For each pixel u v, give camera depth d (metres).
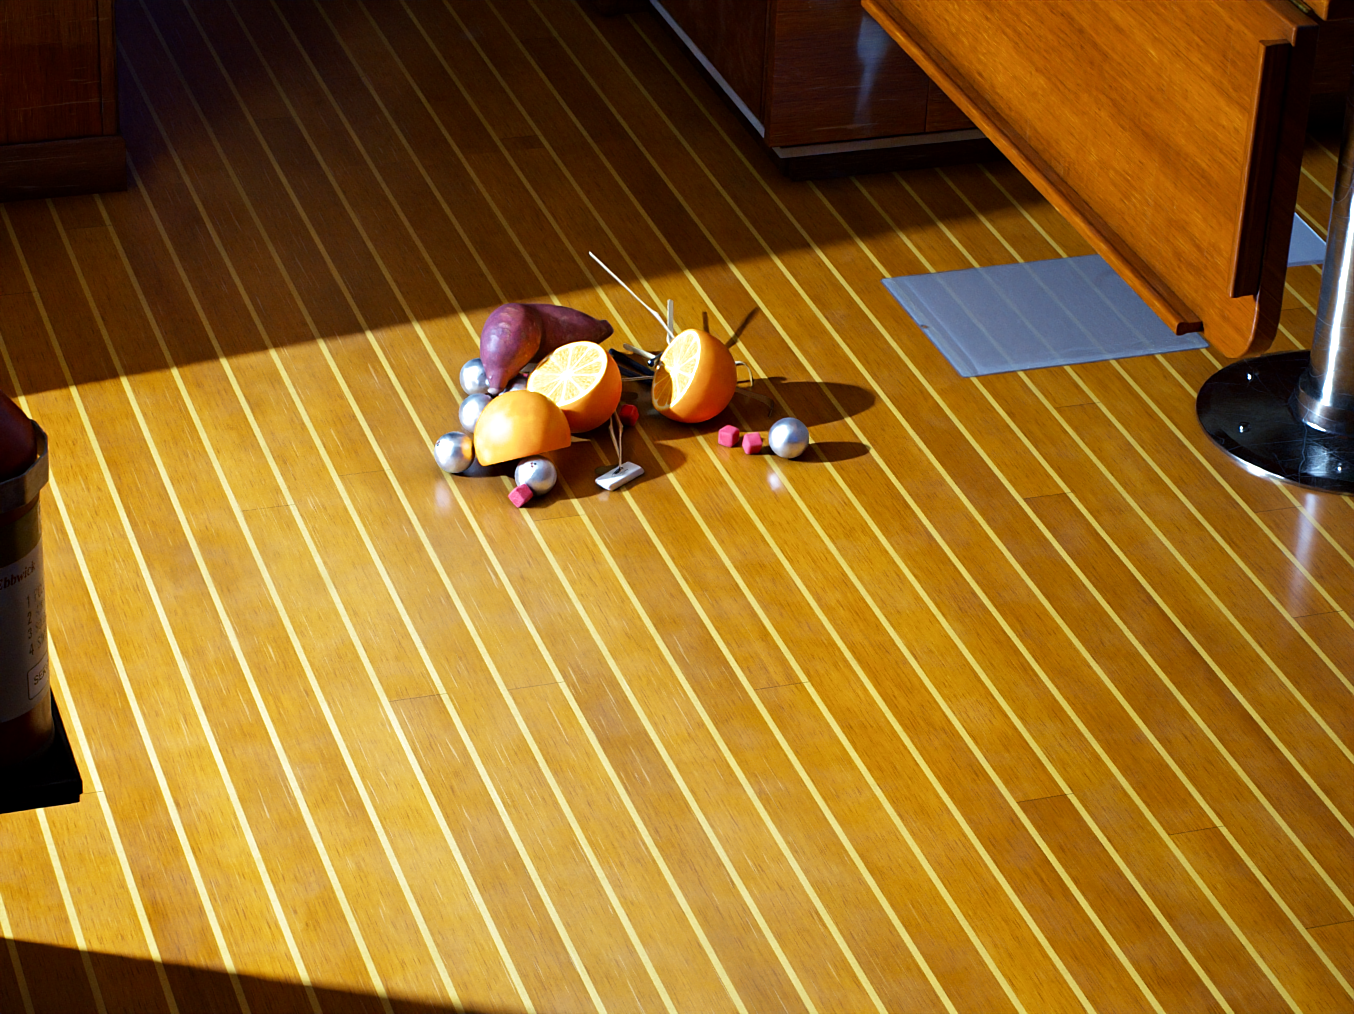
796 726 3.386
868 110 4.364
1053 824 3.267
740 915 3.125
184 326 4.024
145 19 4.774
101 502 3.681
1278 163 3.144
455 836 3.206
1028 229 4.347
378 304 4.093
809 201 4.386
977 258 4.271
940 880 3.184
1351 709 3.458
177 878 3.132
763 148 4.501
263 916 3.091
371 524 3.669
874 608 3.575
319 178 4.375
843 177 4.450
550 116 4.566
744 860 3.196
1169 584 3.643
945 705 3.429
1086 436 3.904
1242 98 3.189
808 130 4.350
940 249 4.288
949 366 4.030
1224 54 3.211
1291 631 3.576
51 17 4.190
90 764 3.275
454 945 3.069
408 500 3.715
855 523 3.718
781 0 4.252
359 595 3.550
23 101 4.230
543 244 4.247
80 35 4.213
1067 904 3.162
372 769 3.290
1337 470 3.842
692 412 3.843
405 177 4.389
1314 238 4.364
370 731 3.344
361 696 3.394
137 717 3.345
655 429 3.871
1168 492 3.806
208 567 3.581
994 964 3.082
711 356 3.833
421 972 3.034
